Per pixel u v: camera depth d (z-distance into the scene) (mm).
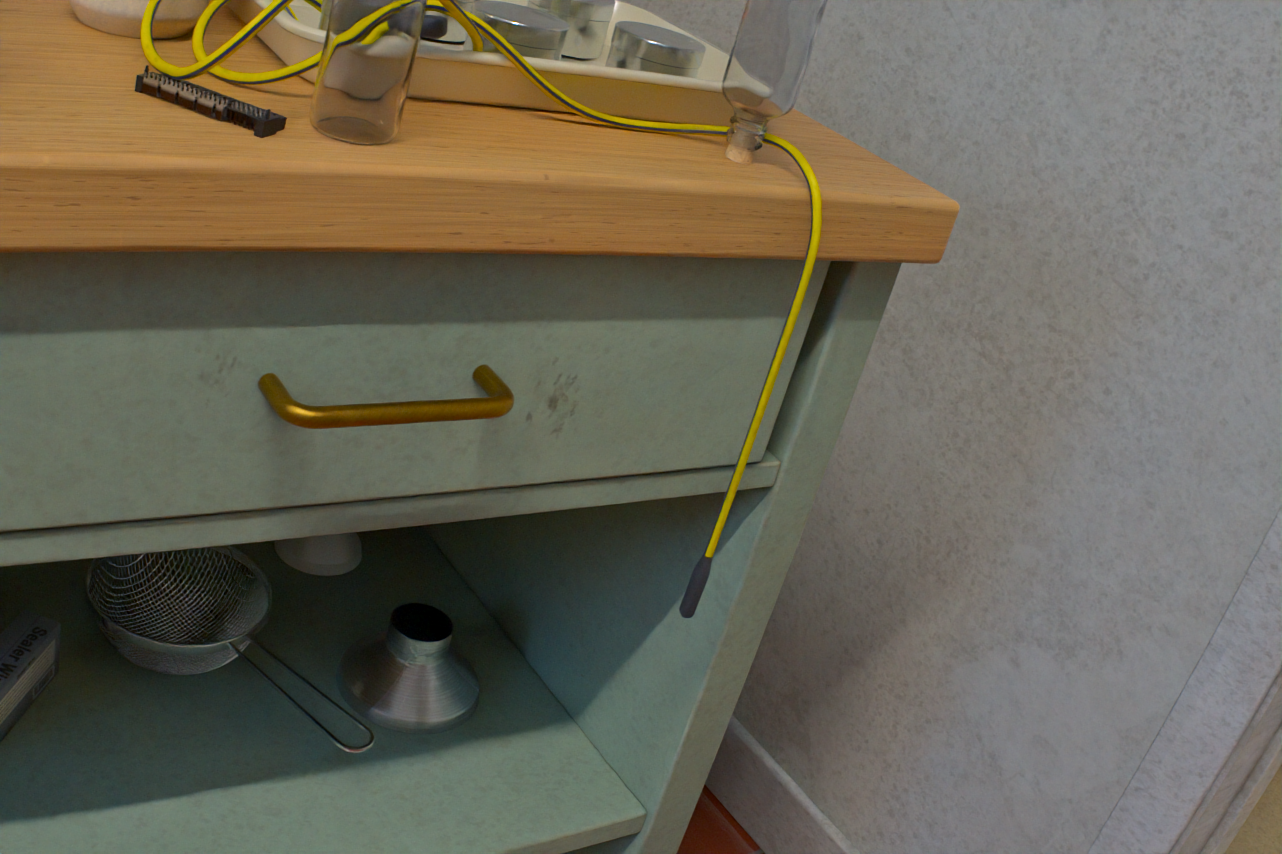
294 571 1095
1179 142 1099
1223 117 1062
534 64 660
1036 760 1250
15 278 501
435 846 869
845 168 761
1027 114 1228
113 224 495
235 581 1003
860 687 1439
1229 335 1072
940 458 1337
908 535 1376
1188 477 1110
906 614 1382
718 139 739
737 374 761
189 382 570
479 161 590
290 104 594
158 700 913
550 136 655
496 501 712
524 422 691
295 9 754
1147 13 1113
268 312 575
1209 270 1084
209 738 895
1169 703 1130
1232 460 1075
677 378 736
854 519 1437
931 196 760
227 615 997
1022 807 1265
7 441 533
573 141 658
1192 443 1106
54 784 812
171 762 864
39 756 829
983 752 1303
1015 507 1264
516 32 687
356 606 1077
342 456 637
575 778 967
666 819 963
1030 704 1255
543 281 652
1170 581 1128
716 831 1568
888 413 1391
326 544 1101
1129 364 1154
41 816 785
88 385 543
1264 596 1035
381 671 970
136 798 825
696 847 1535
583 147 653
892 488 1391
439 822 890
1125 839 1147
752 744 1566
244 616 990
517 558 1083
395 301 610
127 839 792
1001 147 1255
